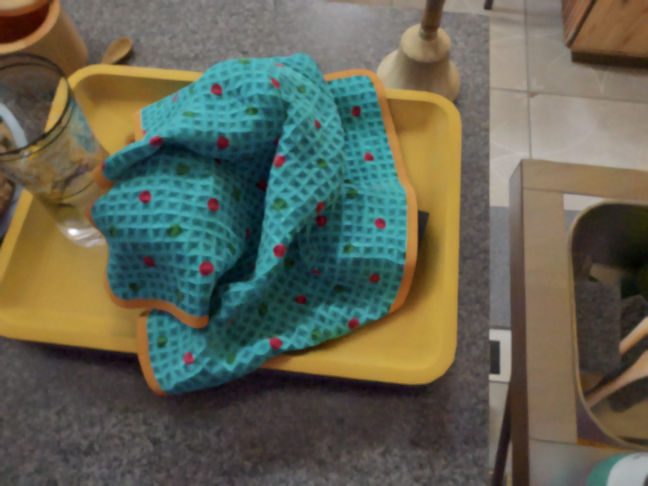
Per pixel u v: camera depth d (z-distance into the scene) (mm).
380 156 454
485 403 405
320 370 369
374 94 456
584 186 578
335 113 404
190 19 557
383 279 398
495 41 1765
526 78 1704
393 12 558
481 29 548
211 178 364
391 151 454
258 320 383
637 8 1496
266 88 365
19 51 464
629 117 1644
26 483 373
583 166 588
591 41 1626
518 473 495
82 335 380
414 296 410
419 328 399
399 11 559
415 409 404
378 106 457
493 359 1208
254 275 372
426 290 407
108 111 479
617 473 408
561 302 528
